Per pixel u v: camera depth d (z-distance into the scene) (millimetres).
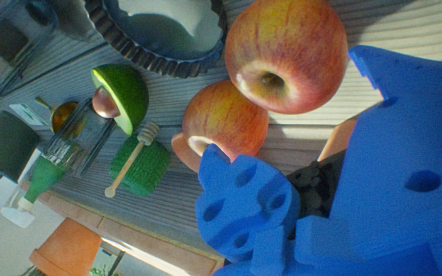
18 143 755
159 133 416
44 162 662
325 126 238
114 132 498
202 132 223
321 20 119
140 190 431
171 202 469
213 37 218
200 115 222
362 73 96
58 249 725
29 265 1020
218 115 214
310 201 57
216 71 253
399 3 120
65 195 774
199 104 226
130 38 268
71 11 273
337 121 222
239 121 212
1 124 744
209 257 385
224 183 69
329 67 123
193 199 445
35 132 793
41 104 519
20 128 759
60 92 467
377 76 70
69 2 260
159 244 448
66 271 707
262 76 146
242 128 213
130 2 226
